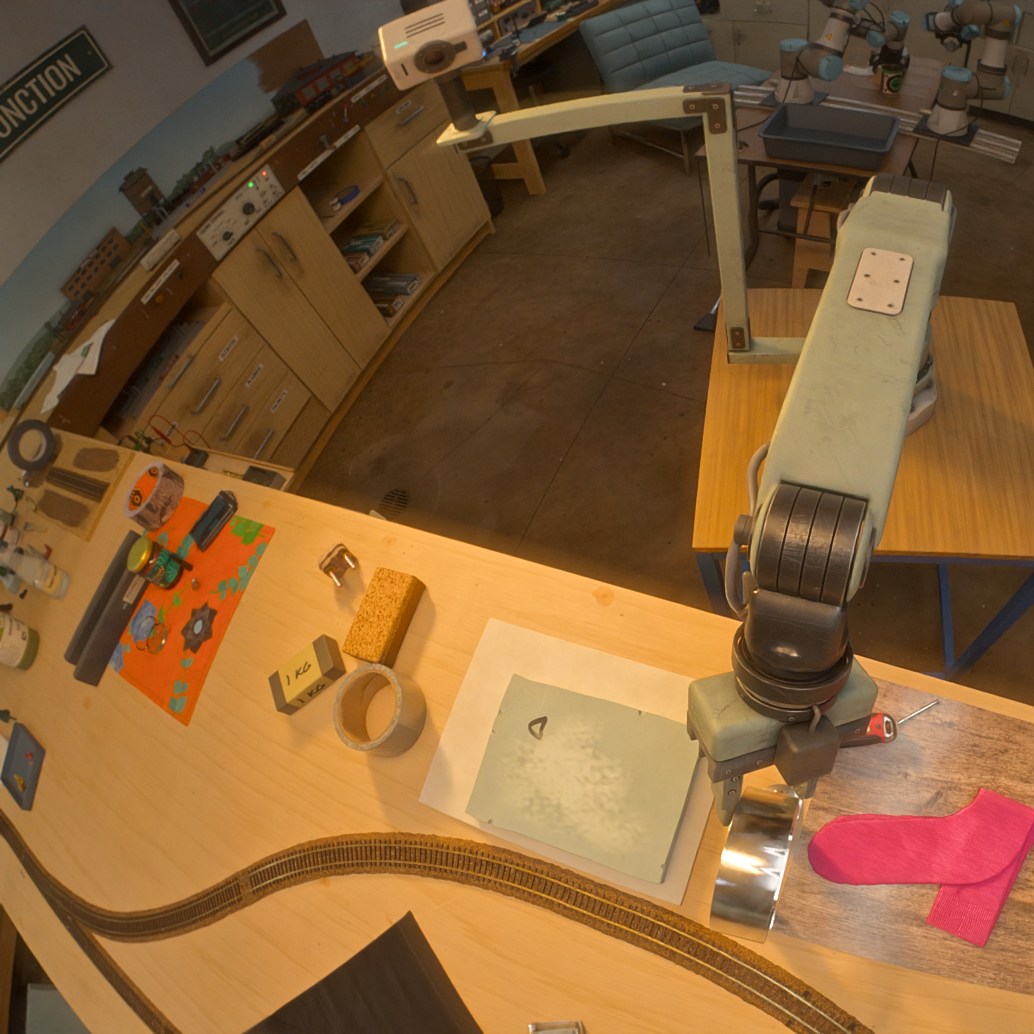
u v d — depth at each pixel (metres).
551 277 2.275
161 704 0.593
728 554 0.309
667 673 0.601
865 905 0.530
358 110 1.368
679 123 2.222
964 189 2.487
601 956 0.516
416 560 0.653
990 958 0.510
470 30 0.339
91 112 0.702
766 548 0.278
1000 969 0.507
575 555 1.821
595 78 2.597
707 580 0.971
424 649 0.616
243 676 0.607
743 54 2.746
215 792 0.558
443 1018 0.486
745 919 0.380
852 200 2.038
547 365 2.092
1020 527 0.869
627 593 0.634
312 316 1.667
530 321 2.182
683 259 2.282
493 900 0.531
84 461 0.751
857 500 0.289
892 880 0.534
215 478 0.715
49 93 0.531
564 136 2.769
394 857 0.536
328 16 1.297
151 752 0.571
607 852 0.526
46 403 0.864
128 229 1.077
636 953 0.517
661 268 2.265
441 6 0.325
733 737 0.335
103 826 0.533
